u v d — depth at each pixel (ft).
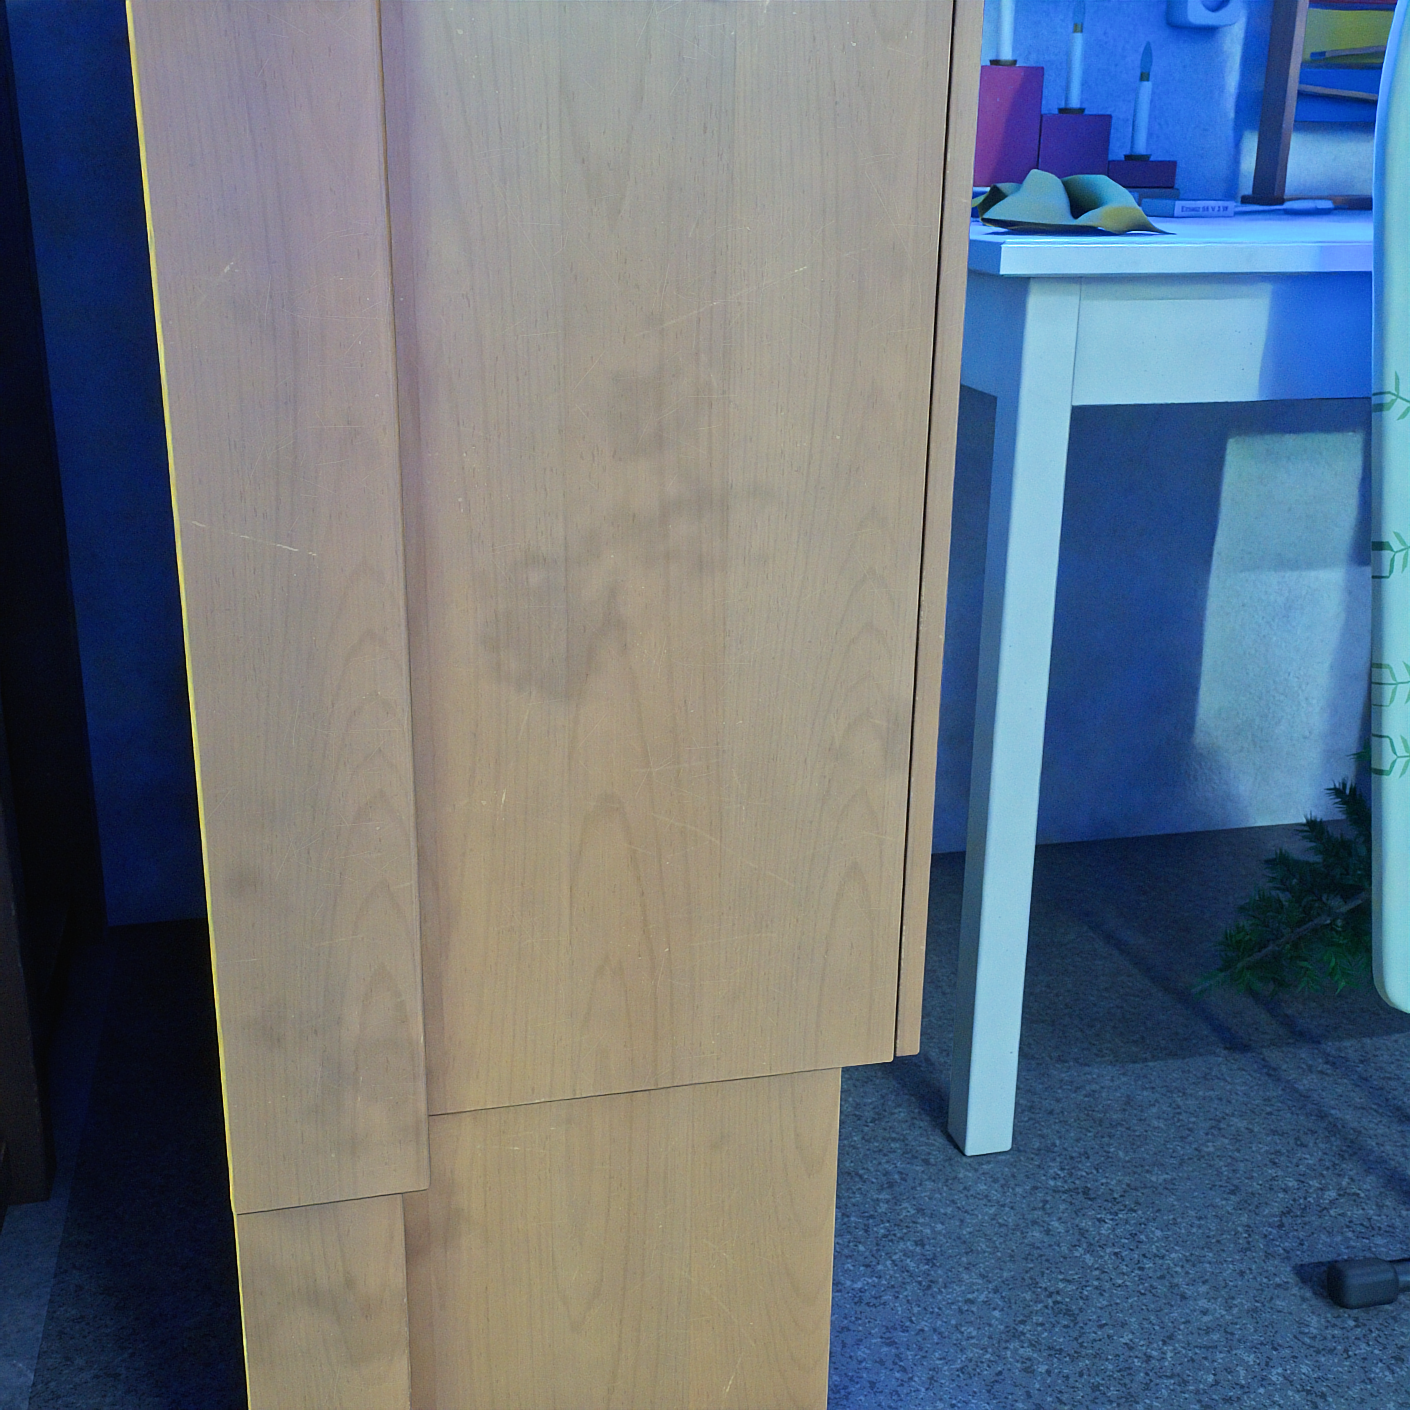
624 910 3.232
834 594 3.134
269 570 2.624
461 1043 3.236
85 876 5.960
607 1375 3.606
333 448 2.590
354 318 2.539
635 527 3.002
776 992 3.369
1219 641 6.965
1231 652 6.995
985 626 4.463
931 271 2.988
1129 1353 4.089
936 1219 4.579
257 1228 3.017
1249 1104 5.161
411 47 2.674
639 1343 3.600
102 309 5.557
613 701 3.094
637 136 2.797
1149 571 6.787
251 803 2.732
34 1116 4.518
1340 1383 4.008
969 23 2.874
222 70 2.394
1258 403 6.672
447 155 2.735
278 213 2.469
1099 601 6.775
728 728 3.166
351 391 2.570
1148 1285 4.333
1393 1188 4.760
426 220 2.758
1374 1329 4.193
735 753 3.186
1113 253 3.972
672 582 3.051
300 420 2.566
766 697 3.165
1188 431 6.636
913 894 3.379
